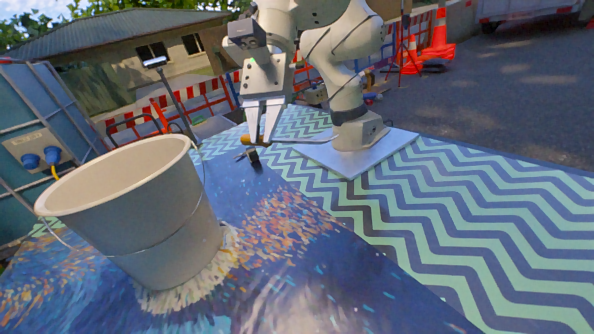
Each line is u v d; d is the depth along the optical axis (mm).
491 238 441
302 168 806
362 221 548
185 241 480
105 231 394
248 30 321
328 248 505
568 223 431
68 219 377
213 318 434
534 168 563
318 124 1102
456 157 665
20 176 1306
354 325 372
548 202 477
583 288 345
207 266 540
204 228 522
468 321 343
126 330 453
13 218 1350
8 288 626
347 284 430
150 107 2500
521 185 529
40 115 1253
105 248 422
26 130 1258
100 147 1989
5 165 1260
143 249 435
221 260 545
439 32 3879
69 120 1649
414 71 3857
